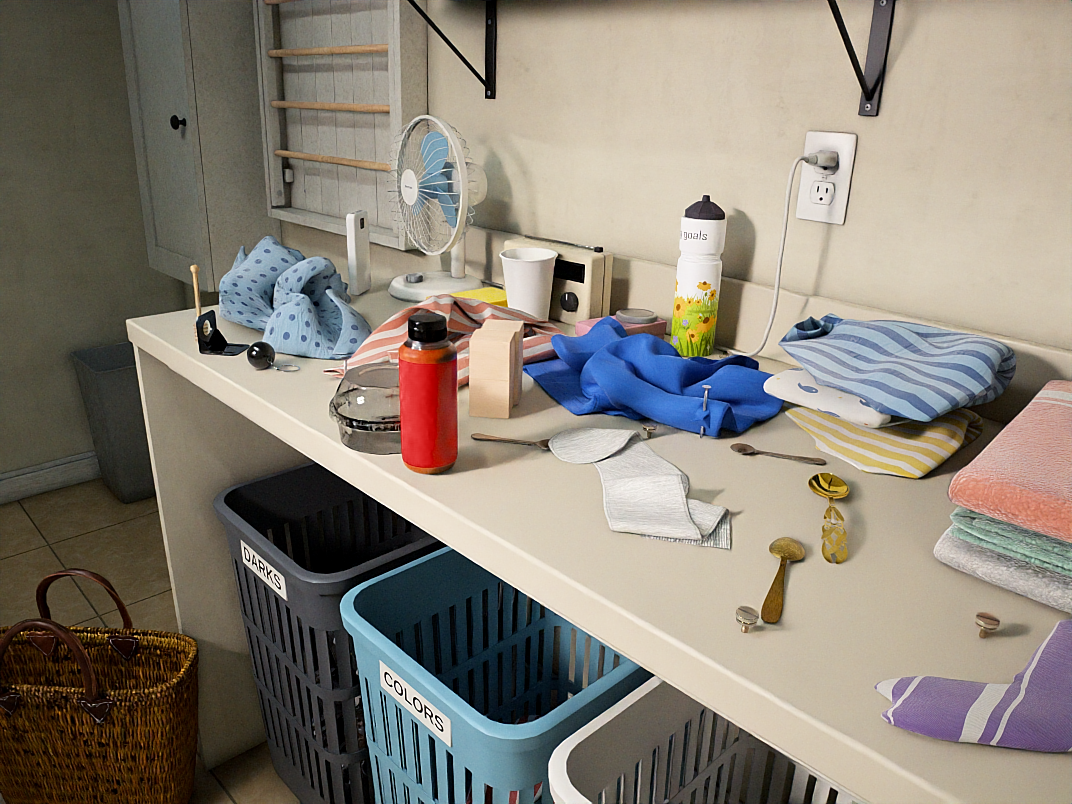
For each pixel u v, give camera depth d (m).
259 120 2.026
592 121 1.309
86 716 1.305
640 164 1.260
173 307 2.757
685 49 1.154
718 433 0.878
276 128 1.958
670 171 1.223
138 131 2.167
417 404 0.737
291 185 2.042
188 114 1.908
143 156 2.180
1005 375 0.856
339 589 1.164
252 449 1.440
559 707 0.925
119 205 2.541
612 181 1.308
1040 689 0.483
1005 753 0.452
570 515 0.705
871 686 0.505
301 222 1.936
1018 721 0.456
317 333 1.105
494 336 0.895
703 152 1.174
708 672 0.529
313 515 1.536
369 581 1.153
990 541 0.597
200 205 1.984
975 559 0.614
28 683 1.461
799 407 0.958
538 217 1.449
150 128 2.121
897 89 0.958
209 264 2.043
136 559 2.265
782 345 0.962
